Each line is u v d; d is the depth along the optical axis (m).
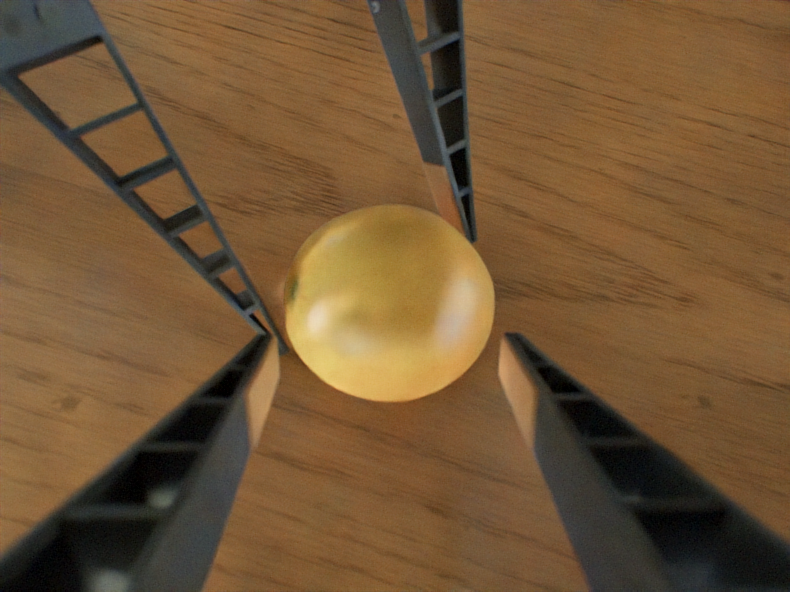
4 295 0.197
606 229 0.224
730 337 0.208
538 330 0.204
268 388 0.121
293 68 0.246
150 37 0.248
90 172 0.219
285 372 0.192
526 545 0.175
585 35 0.266
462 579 0.170
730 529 0.071
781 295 0.217
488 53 0.258
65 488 0.173
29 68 0.119
